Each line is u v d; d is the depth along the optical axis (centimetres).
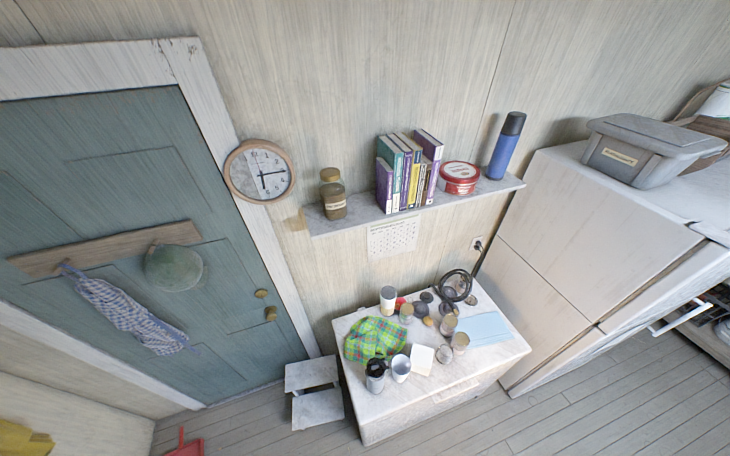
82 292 83.7
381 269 147.0
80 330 100.9
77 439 125.1
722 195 87.4
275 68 67.7
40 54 51.0
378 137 87.4
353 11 65.3
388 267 148.0
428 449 164.1
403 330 133.9
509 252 147.1
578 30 89.6
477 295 149.3
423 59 78.7
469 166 103.1
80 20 51.7
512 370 170.9
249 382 181.9
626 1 88.4
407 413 127.8
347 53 70.9
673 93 130.0
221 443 168.7
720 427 169.0
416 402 113.2
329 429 172.9
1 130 56.8
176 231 84.1
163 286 84.7
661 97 128.9
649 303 89.7
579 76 103.0
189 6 55.3
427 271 166.3
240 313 126.5
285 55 66.6
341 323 138.3
